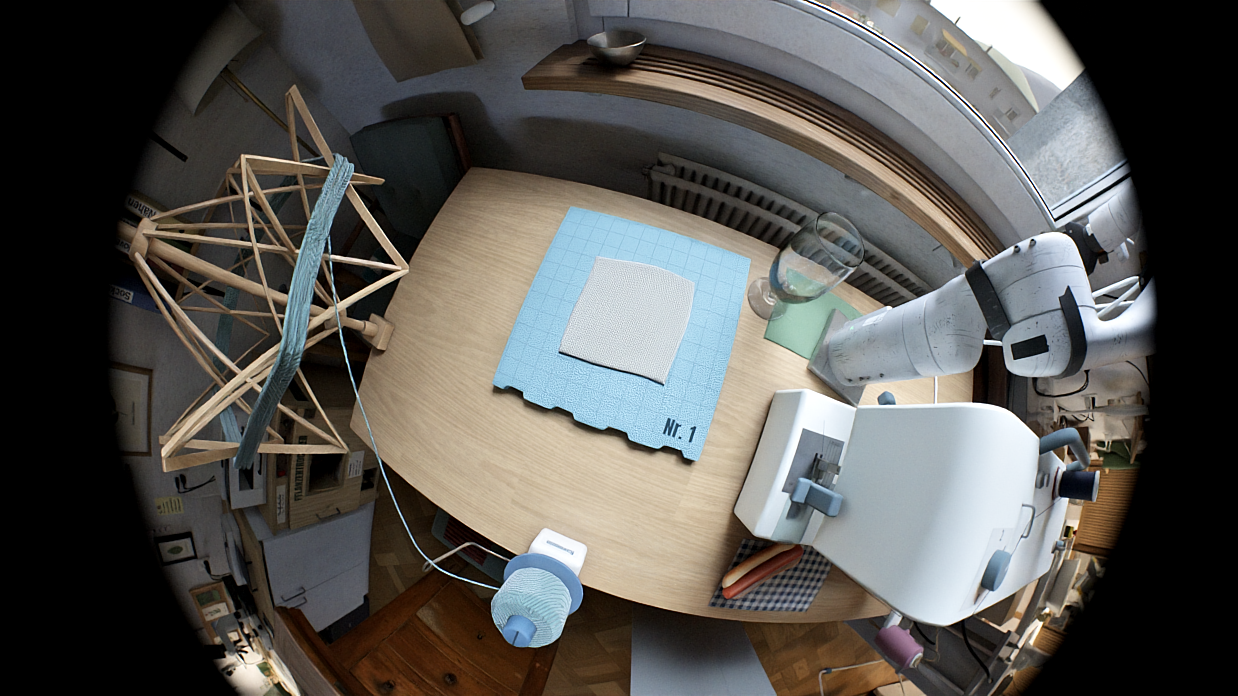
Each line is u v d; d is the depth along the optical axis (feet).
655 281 1.190
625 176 2.180
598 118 1.623
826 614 0.828
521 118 1.762
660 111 1.423
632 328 1.146
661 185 1.650
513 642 0.458
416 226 2.342
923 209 0.765
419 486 1.046
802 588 0.891
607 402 1.091
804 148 0.890
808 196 1.570
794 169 1.426
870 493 0.401
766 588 0.910
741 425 1.101
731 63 0.966
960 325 0.439
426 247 1.337
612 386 1.105
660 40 0.978
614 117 1.579
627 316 1.158
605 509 1.036
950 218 0.782
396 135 1.380
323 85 1.111
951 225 0.754
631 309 1.164
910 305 0.651
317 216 0.429
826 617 0.822
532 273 1.271
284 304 0.574
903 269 1.428
